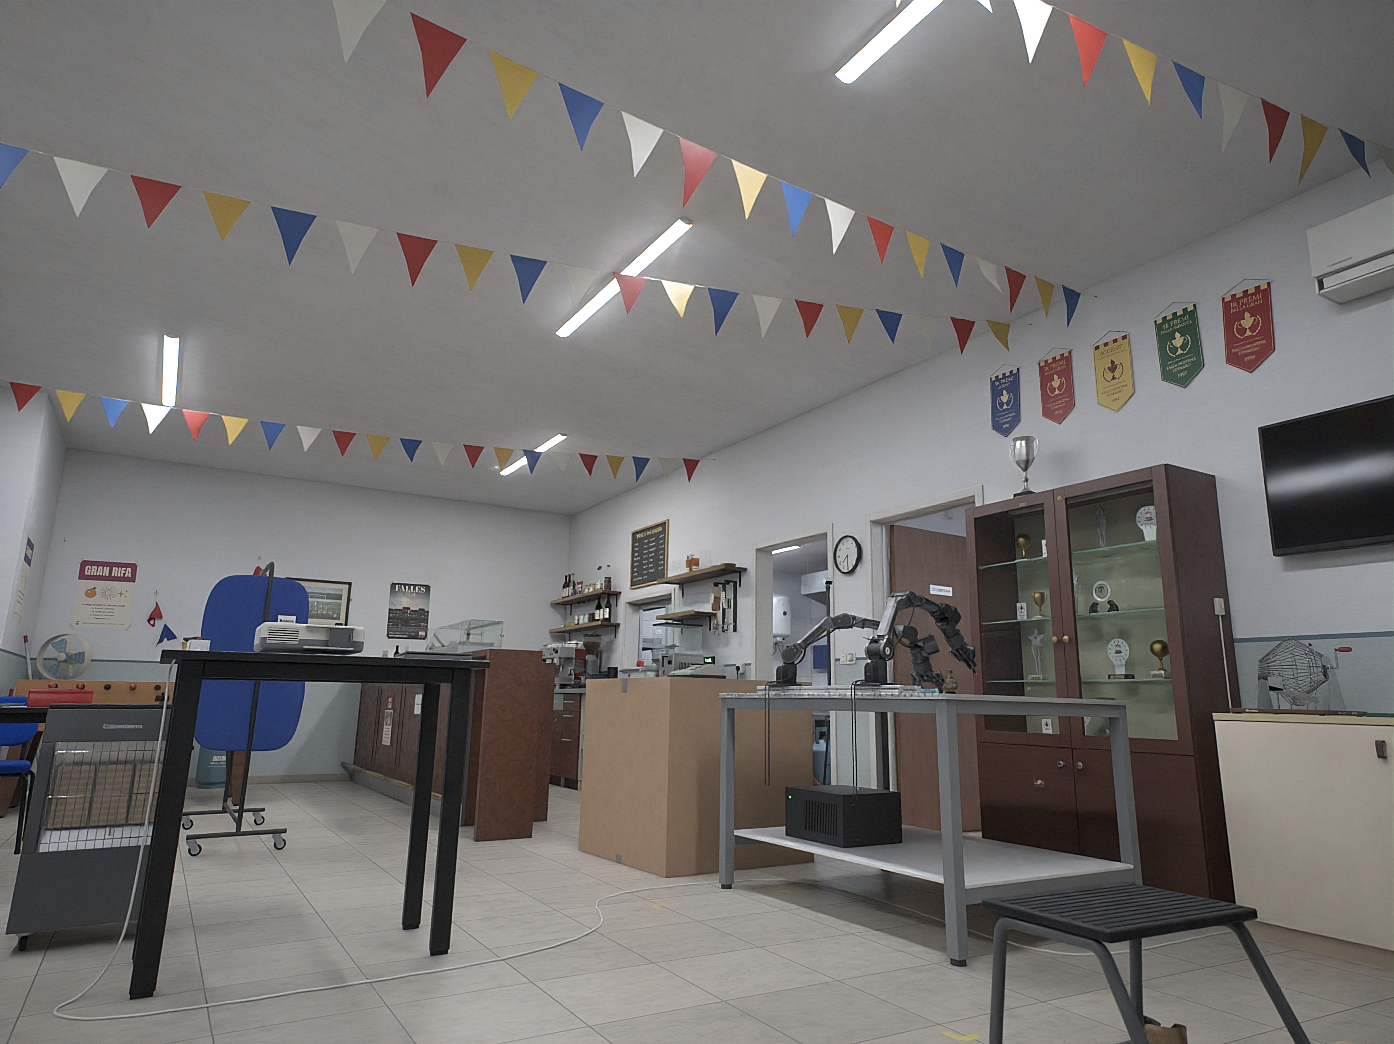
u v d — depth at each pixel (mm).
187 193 3975
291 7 2905
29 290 4970
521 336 5407
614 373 5979
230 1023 2216
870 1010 2360
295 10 2917
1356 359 3575
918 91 3222
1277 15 2882
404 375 6097
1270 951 3099
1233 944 3173
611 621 9203
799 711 4673
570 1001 2384
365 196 3953
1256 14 2877
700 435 7314
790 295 4804
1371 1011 2512
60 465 7818
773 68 3117
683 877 4096
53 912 2861
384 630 9191
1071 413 4668
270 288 4858
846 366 5785
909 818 5580
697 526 7902
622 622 8976
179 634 8252
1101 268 4475
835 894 3794
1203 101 3271
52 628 7783
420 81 3221
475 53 3077
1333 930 3026
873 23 2912
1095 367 4572
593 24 2936
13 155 3262
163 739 3081
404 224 4174
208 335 5506
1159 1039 1803
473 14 2908
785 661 3723
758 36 2973
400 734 7274
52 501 7652
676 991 2478
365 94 3298
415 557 9481
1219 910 1535
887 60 3073
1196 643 3685
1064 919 1434
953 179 3744
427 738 3242
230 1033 2151
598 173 3740
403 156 3659
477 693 5859
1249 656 3773
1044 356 4863
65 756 2926
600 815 4646
